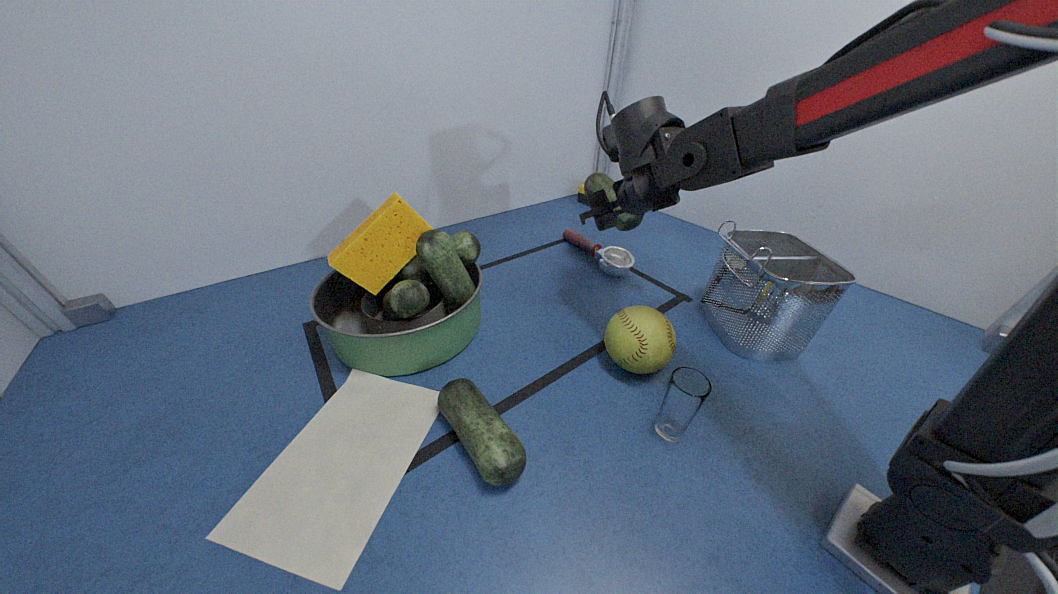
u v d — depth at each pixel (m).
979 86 0.191
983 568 0.221
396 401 0.431
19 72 0.420
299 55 0.563
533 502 0.336
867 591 0.283
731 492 0.347
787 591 0.282
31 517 0.317
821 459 0.377
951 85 0.185
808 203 0.708
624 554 0.301
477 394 0.382
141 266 0.573
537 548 0.304
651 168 0.376
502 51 0.758
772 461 0.374
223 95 0.534
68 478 0.347
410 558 0.296
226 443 0.381
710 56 0.764
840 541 0.299
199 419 0.406
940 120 0.535
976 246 0.548
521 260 0.743
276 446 0.379
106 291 0.562
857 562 0.287
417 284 0.467
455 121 0.771
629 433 0.400
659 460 0.373
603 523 0.321
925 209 0.579
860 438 0.399
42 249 0.499
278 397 0.434
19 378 0.452
